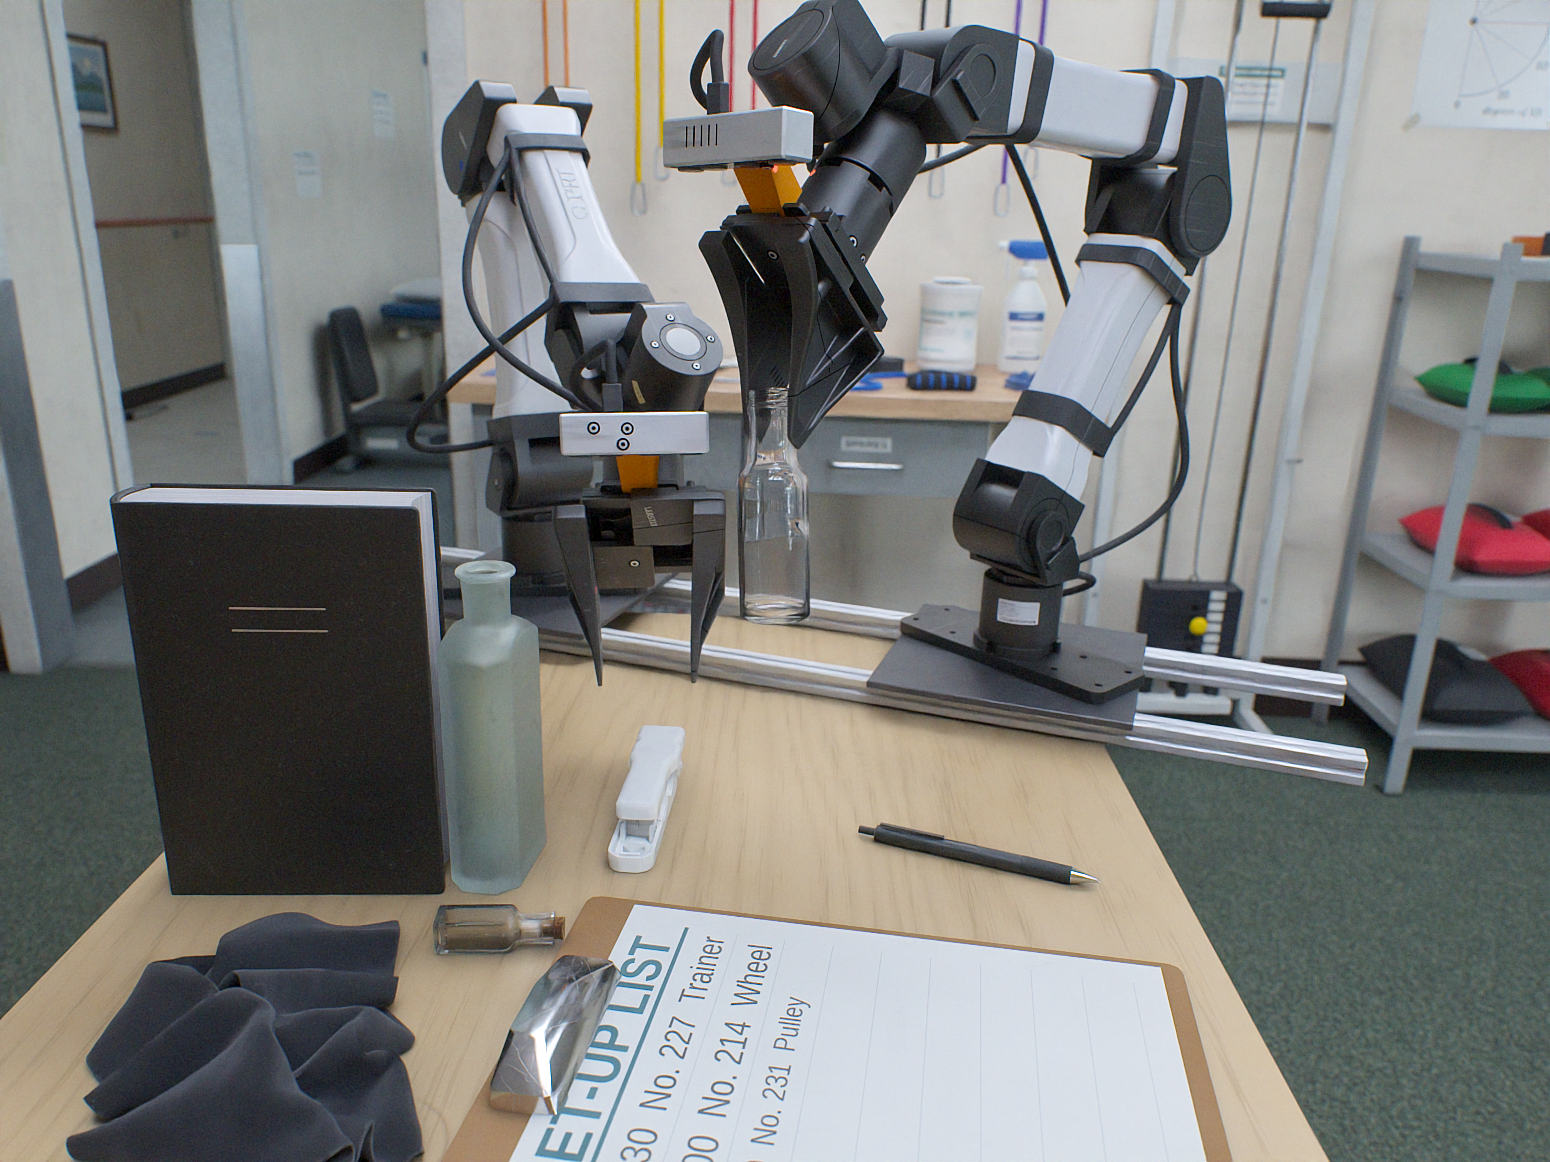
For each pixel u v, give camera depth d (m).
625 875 0.681
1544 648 2.612
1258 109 2.350
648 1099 0.508
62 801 2.241
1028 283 2.365
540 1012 0.539
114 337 5.805
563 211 0.886
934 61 0.707
